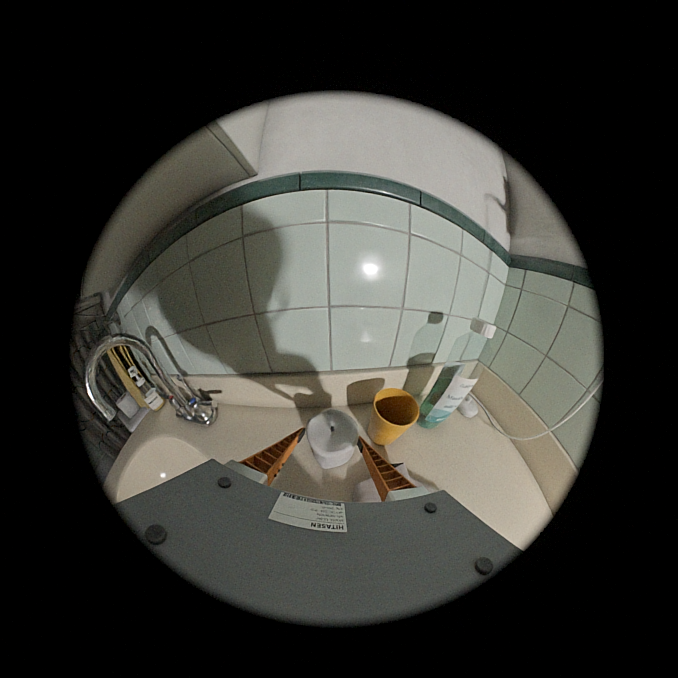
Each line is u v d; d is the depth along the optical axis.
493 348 0.192
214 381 0.203
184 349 0.165
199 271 0.103
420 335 0.195
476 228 0.077
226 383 0.208
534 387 0.080
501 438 0.123
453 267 0.127
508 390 0.142
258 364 0.203
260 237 0.101
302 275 0.136
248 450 0.167
